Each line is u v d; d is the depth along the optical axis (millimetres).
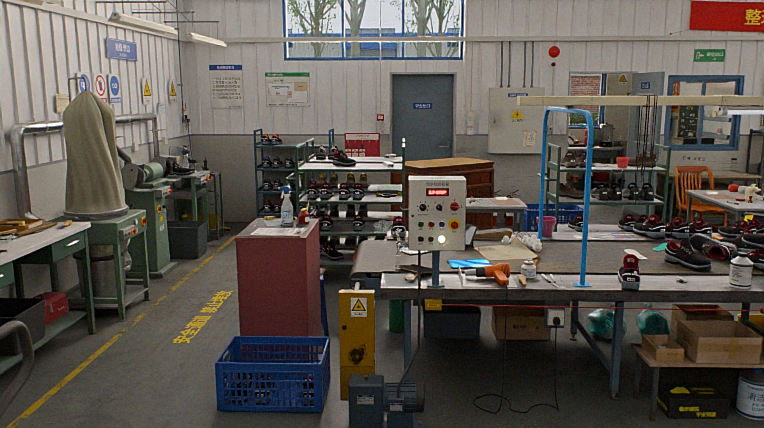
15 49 4744
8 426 3416
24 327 1588
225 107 8514
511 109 8213
